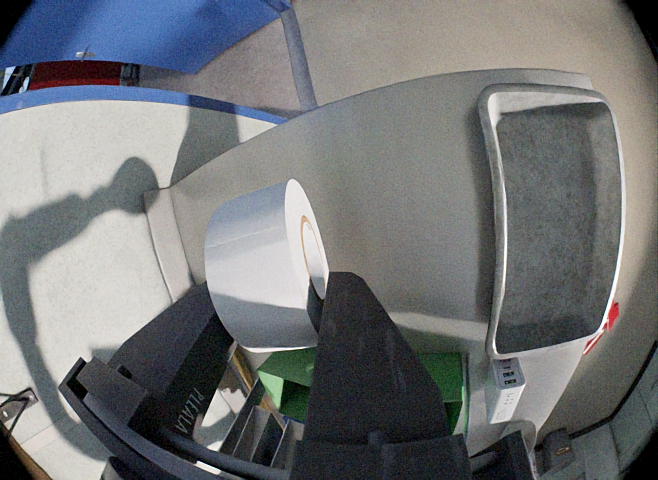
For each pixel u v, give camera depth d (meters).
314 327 0.076
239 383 0.432
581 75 0.070
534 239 0.145
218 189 0.289
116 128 0.243
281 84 1.045
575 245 0.122
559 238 0.131
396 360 0.055
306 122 0.211
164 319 0.069
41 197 0.122
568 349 0.135
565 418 0.650
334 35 0.847
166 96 0.334
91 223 0.215
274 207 0.078
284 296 0.071
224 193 0.285
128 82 1.679
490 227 0.164
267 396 0.400
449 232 0.182
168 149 0.356
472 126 0.149
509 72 0.115
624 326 0.398
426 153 0.173
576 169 0.107
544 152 0.122
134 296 0.277
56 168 0.144
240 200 0.089
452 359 0.195
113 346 0.218
